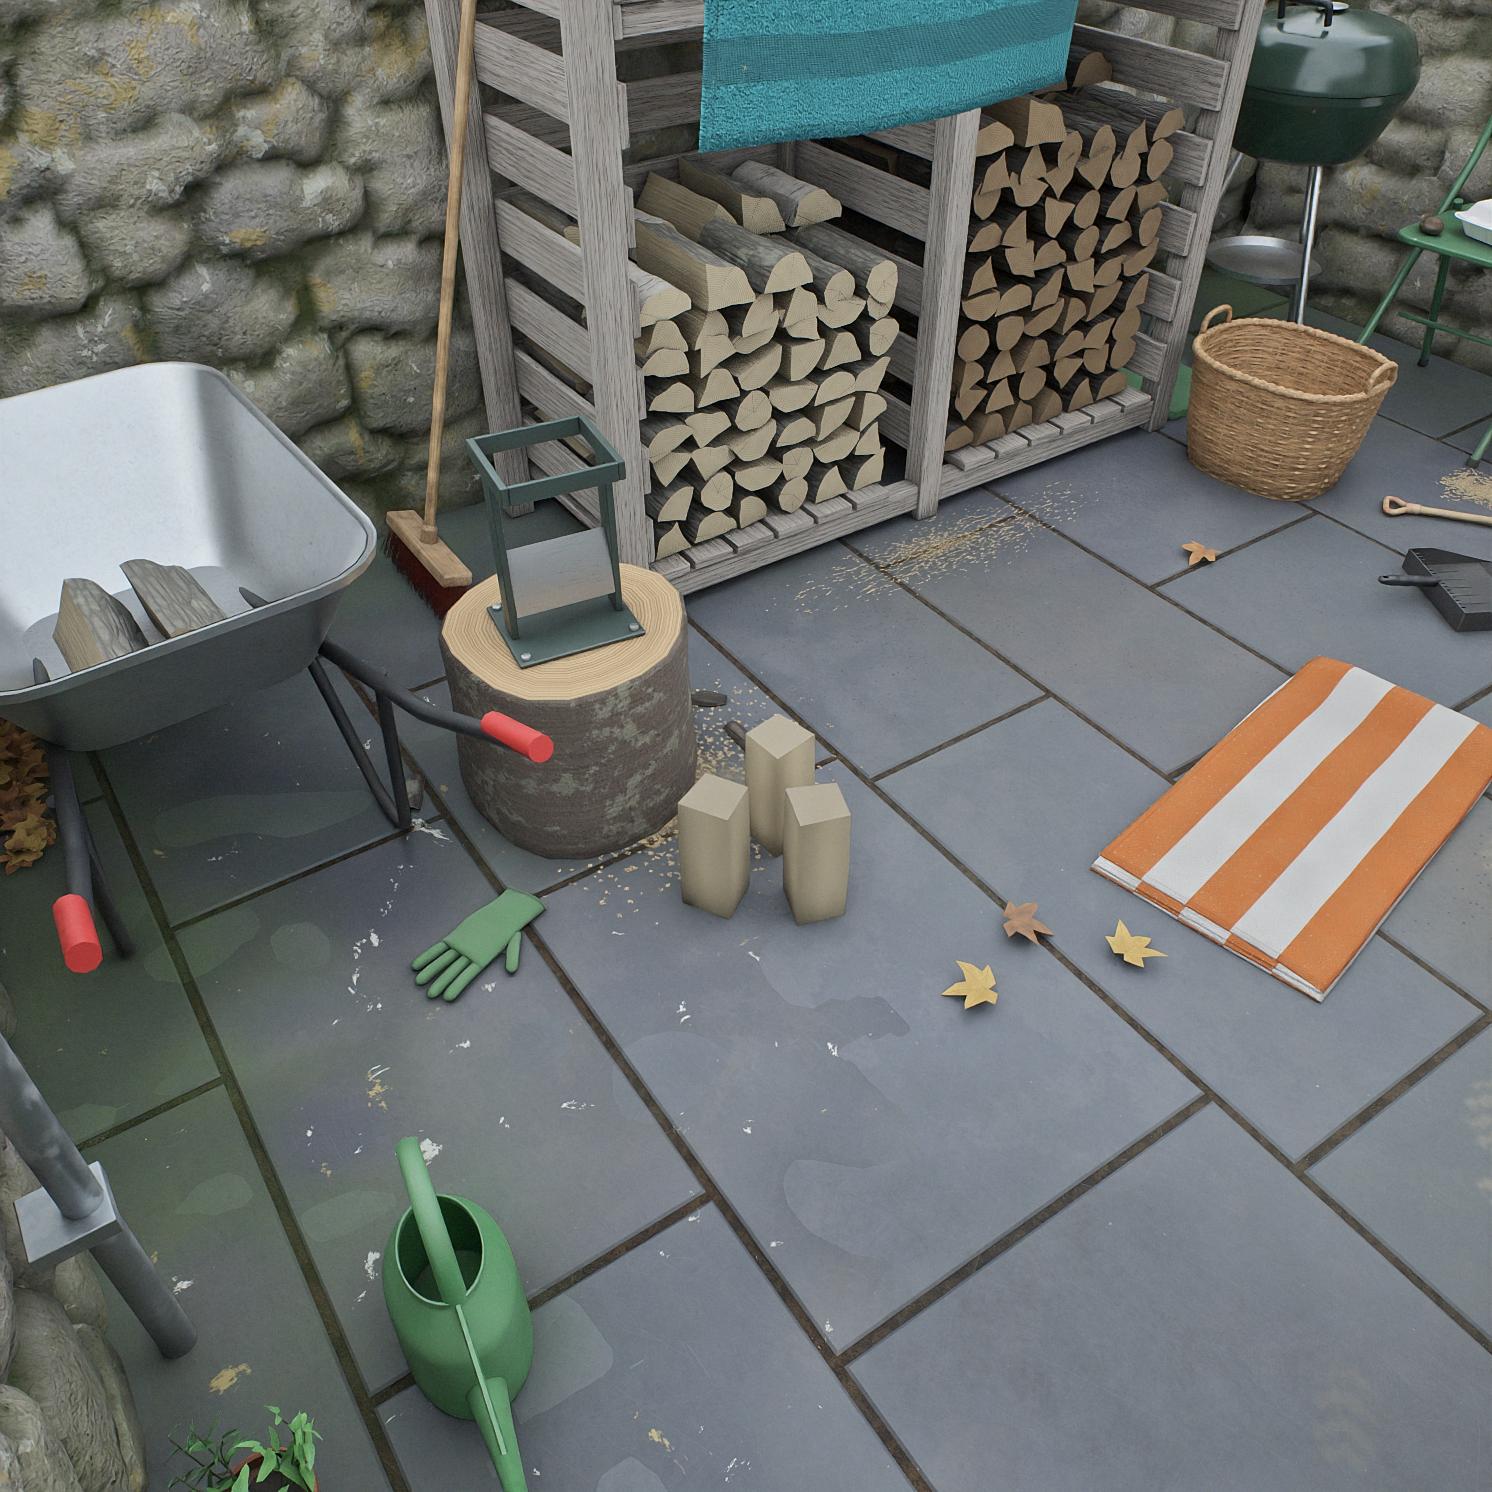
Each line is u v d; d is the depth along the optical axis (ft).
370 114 7.734
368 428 8.909
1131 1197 5.342
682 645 6.592
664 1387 4.765
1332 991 6.155
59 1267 4.843
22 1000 6.151
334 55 7.423
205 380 7.184
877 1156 5.492
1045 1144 5.533
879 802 7.181
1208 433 9.797
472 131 7.797
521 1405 4.718
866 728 7.679
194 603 6.403
